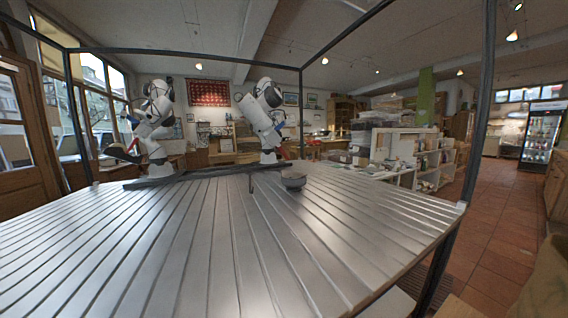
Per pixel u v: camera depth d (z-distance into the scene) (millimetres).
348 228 424
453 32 2185
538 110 2803
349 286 255
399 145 2158
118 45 2232
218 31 2278
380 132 2120
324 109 6012
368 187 735
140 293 241
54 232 392
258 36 2240
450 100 4511
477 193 2239
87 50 768
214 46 2685
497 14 1623
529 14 1531
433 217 442
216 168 1250
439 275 540
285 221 478
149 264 308
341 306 223
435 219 433
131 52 882
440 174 2607
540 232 1180
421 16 1930
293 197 664
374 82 5043
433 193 2391
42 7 1194
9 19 462
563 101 2455
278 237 401
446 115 4679
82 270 272
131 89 3223
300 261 318
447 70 3312
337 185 785
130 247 359
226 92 4361
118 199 679
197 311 219
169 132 956
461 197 485
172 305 225
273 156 1301
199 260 325
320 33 2459
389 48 2883
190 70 3589
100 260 307
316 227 438
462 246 1212
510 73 3437
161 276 280
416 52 2971
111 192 780
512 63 2883
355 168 1842
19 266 256
